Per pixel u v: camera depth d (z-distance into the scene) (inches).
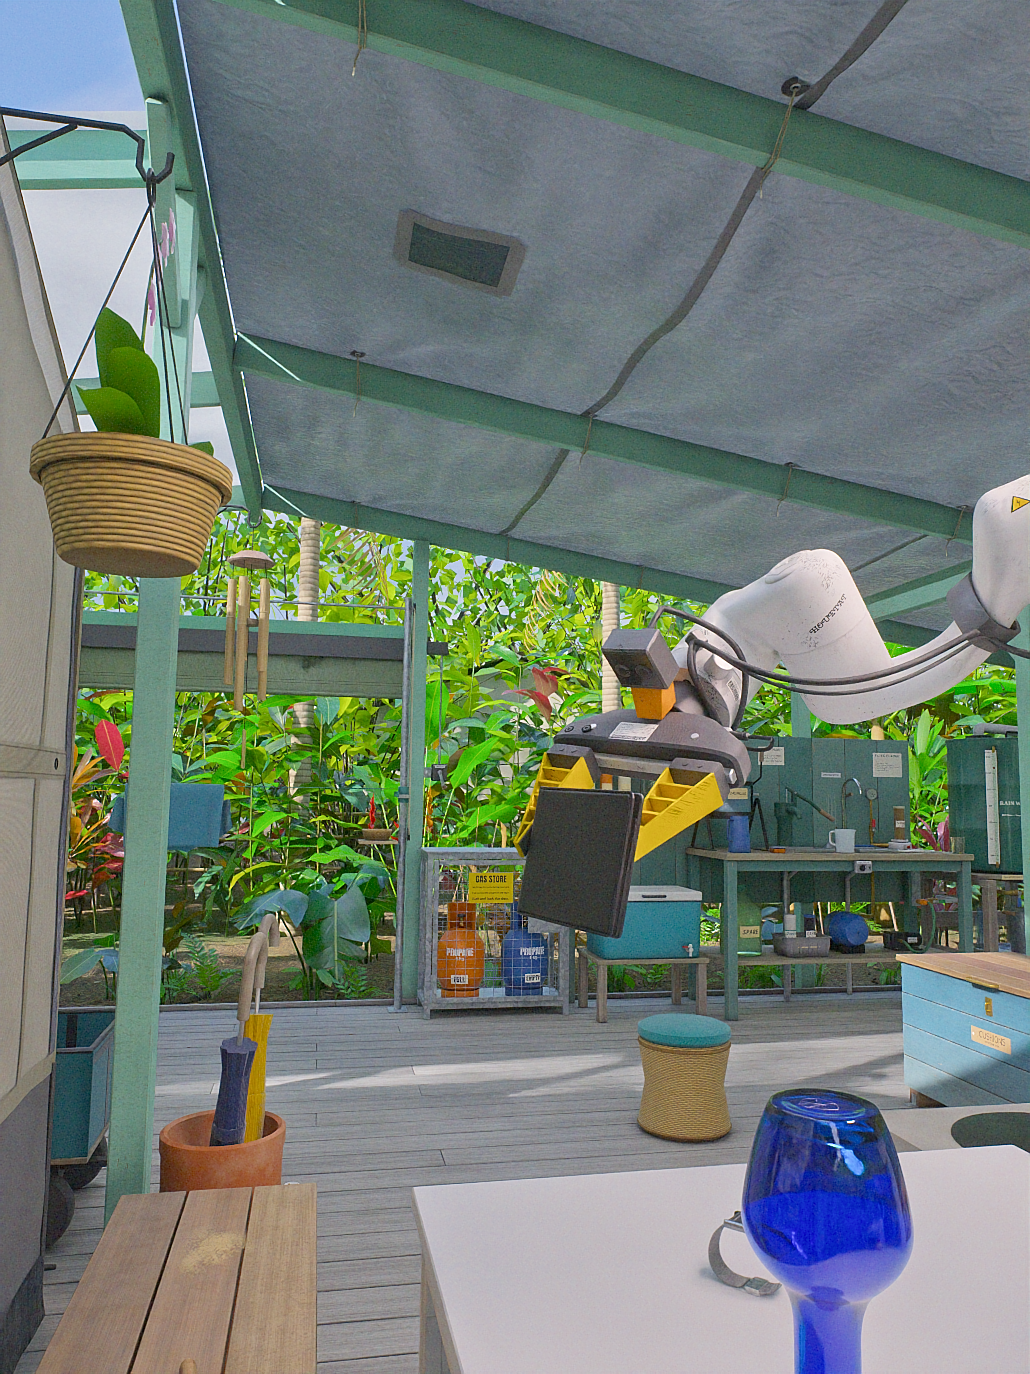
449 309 126.53
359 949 253.68
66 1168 105.31
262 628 98.43
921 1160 42.18
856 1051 179.70
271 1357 48.44
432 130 95.48
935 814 369.04
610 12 79.49
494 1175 118.53
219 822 199.97
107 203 112.19
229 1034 185.37
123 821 198.52
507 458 177.91
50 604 81.46
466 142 96.52
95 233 117.05
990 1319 29.29
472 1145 128.57
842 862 211.63
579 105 83.31
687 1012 210.24
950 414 129.14
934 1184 39.56
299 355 149.26
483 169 99.52
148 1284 55.42
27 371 74.32
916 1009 148.27
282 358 148.69
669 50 82.39
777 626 29.33
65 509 35.84
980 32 74.66
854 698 29.43
